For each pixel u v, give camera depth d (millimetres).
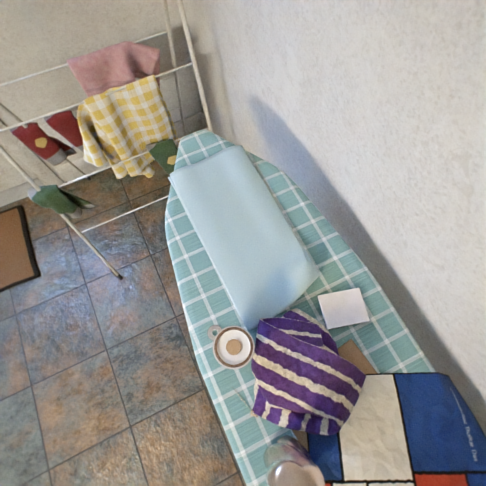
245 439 488
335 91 556
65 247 1544
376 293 563
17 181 1634
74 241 1554
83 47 1148
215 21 947
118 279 1485
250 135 1095
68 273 1499
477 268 433
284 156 894
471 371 538
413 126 431
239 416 499
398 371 519
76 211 1124
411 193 488
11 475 1228
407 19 376
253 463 477
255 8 694
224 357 447
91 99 874
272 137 917
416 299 595
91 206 1180
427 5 349
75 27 1085
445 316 538
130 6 1102
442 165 414
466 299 477
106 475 1221
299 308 556
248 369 522
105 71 978
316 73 585
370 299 559
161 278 1485
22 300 1457
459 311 502
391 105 451
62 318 1427
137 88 899
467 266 448
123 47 943
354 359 522
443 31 344
